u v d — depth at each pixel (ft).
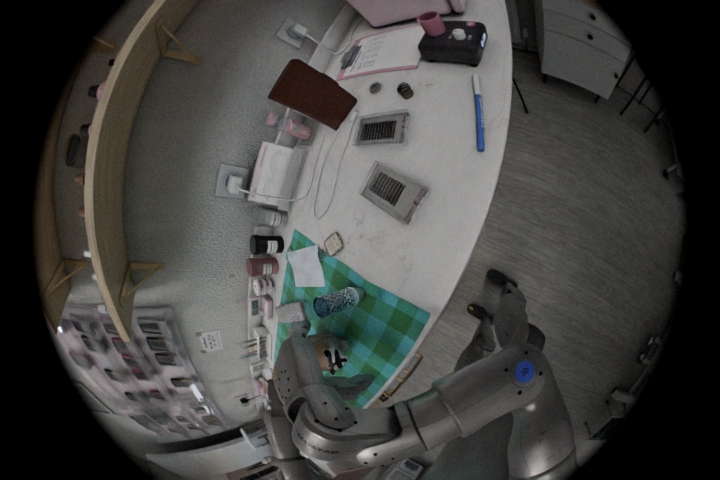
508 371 0.294
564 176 1.931
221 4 0.413
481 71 0.605
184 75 0.615
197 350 1.339
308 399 0.361
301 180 1.456
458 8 0.515
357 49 1.128
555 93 1.716
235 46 0.763
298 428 0.272
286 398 0.415
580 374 1.026
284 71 0.745
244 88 1.022
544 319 2.035
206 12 0.385
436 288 0.775
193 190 1.056
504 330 1.092
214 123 0.987
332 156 1.235
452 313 3.248
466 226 0.709
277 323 1.705
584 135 1.471
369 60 1.051
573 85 1.312
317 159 1.339
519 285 2.480
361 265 1.044
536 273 2.289
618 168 0.956
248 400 2.075
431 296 0.787
